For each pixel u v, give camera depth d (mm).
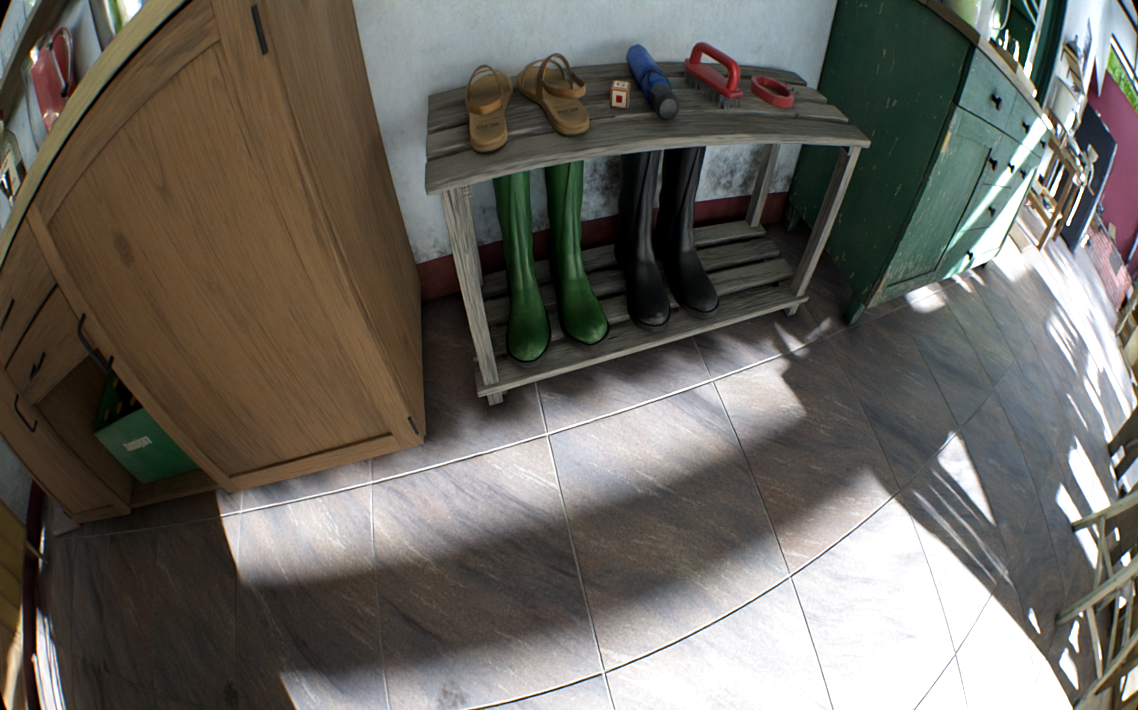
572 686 651
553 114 599
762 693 617
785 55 888
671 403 965
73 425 423
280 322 512
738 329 1084
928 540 724
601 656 681
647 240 975
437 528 808
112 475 578
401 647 674
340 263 488
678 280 1019
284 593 697
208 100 272
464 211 603
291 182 384
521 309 937
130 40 151
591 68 767
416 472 875
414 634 690
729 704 615
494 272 1155
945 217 819
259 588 691
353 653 654
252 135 324
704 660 666
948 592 639
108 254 280
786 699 603
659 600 734
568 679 659
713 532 801
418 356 906
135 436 568
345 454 769
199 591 649
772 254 1157
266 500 808
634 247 984
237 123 309
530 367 916
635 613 722
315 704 582
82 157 172
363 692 615
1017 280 1342
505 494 852
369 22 607
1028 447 800
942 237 892
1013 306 1211
